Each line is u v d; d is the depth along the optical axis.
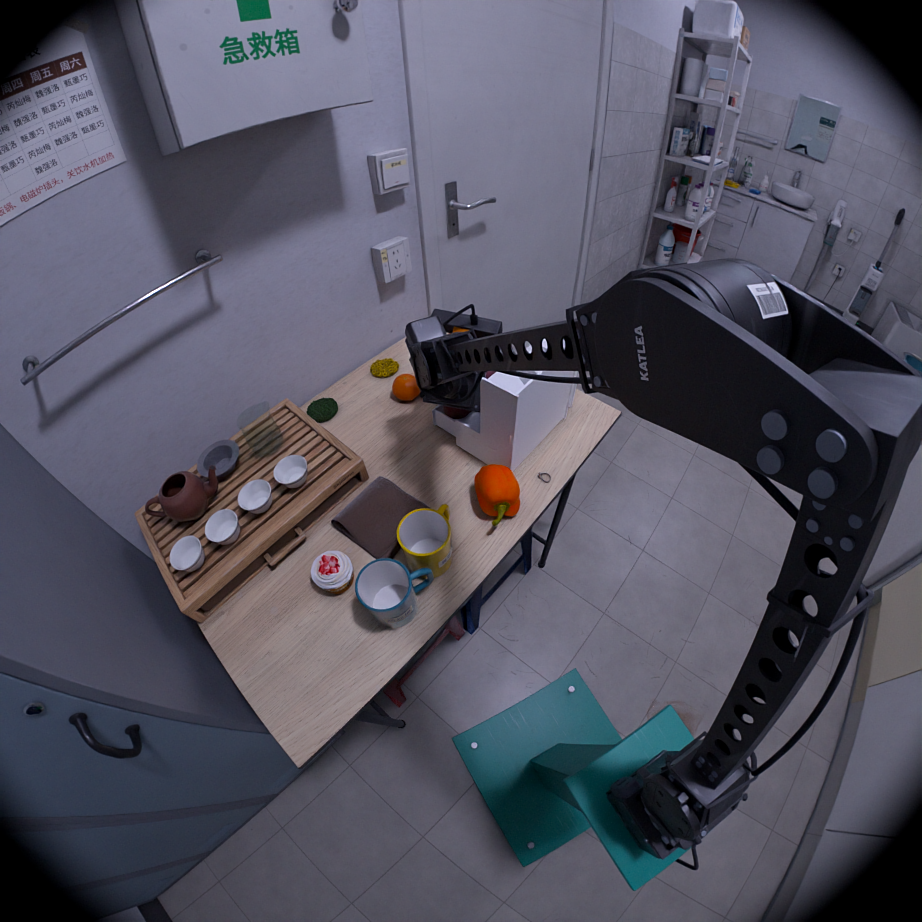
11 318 0.352
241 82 0.344
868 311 2.206
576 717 1.013
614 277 2.045
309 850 0.789
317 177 0.621
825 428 0.088
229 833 0.742
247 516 0.627
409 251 0.853
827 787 0.708
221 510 0.593
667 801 0.247
